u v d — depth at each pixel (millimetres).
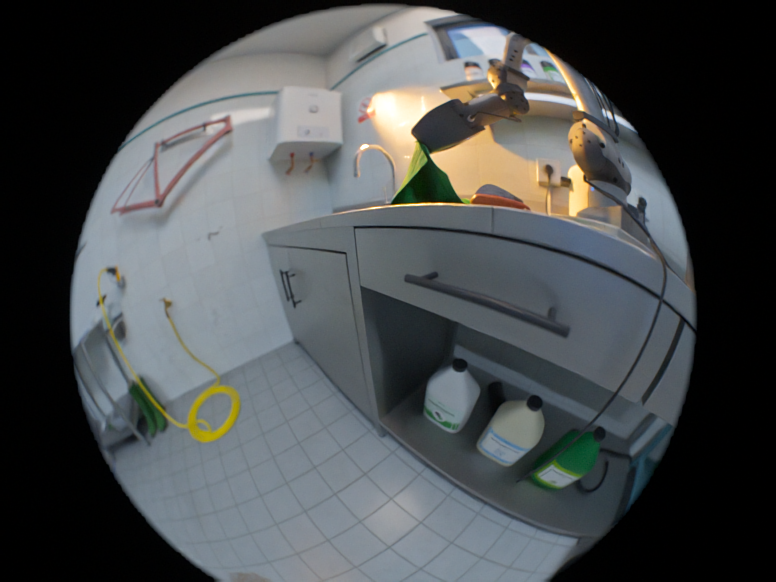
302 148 838
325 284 569
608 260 83
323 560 258
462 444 568
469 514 417
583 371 135
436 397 596
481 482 421
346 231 392
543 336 172
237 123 570
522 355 711
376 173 917
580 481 233
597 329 115
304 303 823
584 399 479
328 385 1108
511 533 268
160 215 504
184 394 899
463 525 379
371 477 624
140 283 522
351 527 417
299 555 257
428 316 759
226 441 684
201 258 848
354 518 455
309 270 633
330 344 749
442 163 640
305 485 570
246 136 681
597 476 198
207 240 839
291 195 1125
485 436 495
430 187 326
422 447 583
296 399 1007
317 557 267
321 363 1010
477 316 235
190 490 319
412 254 278
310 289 692
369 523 436
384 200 954
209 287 948
